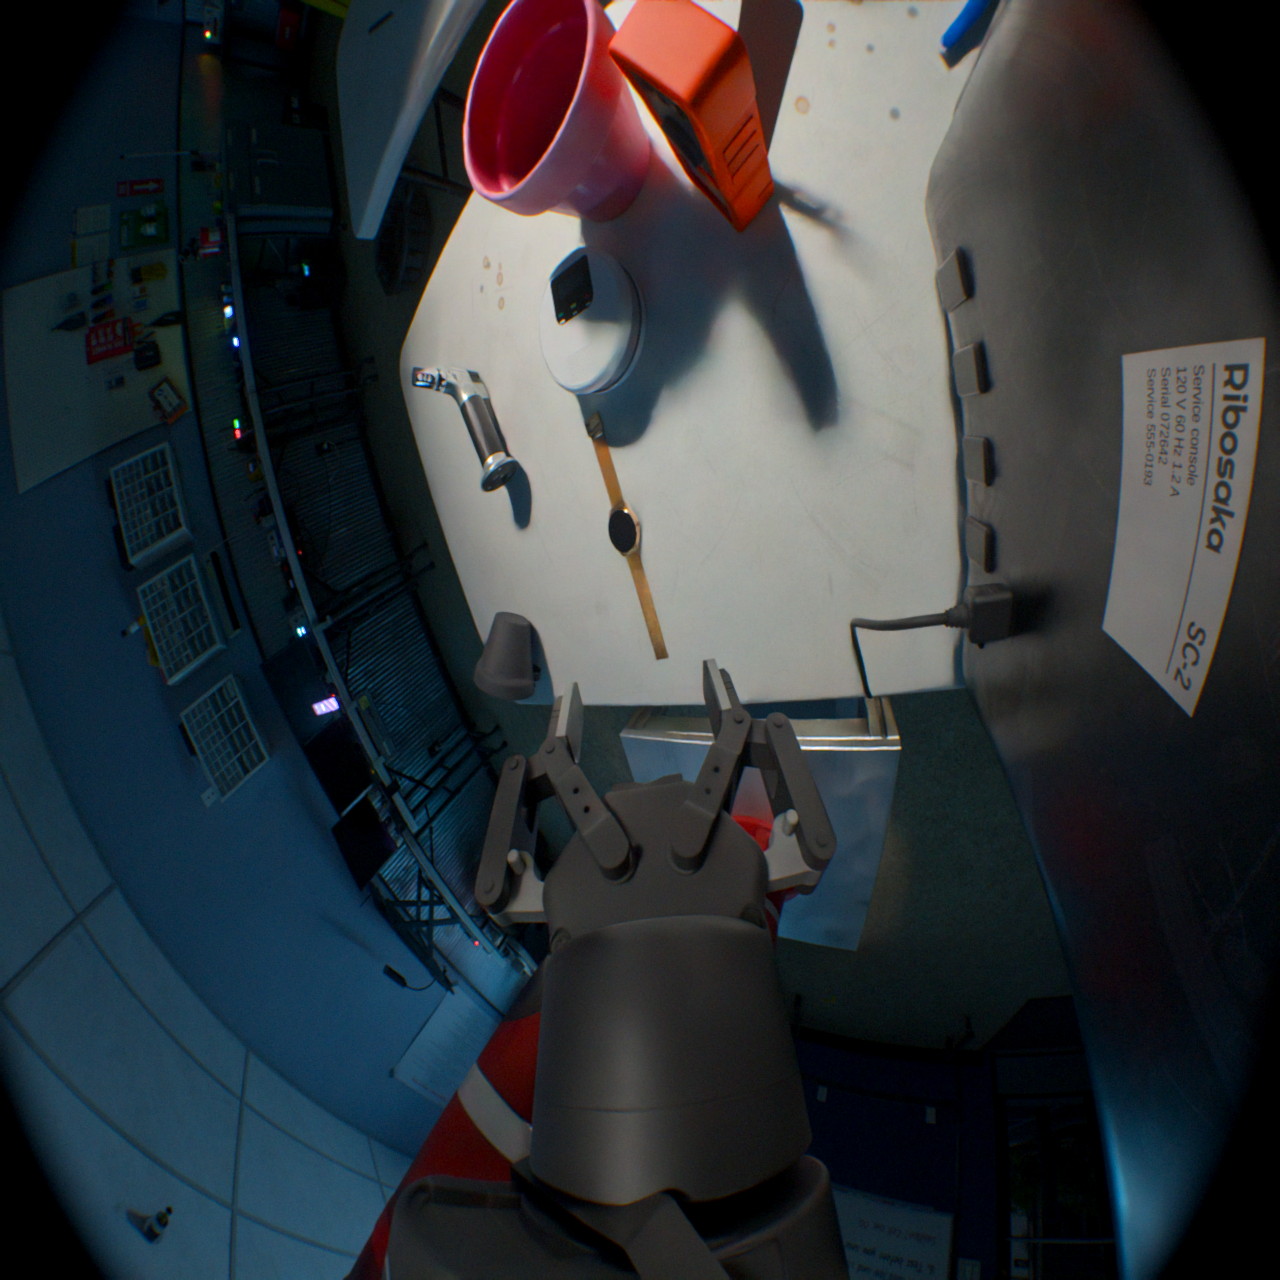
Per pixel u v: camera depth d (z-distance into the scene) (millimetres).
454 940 2165
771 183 133
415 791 1983
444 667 2422
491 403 370
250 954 896
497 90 111
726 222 174
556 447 348
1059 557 62
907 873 916
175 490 677
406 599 2181
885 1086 1213
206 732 869
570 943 68
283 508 1083
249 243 701
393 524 2084
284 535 1076
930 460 168
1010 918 663
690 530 306
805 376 199
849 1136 1103
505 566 484
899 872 937
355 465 1808
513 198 138
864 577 232
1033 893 579
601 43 73
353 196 323
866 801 346
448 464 468
